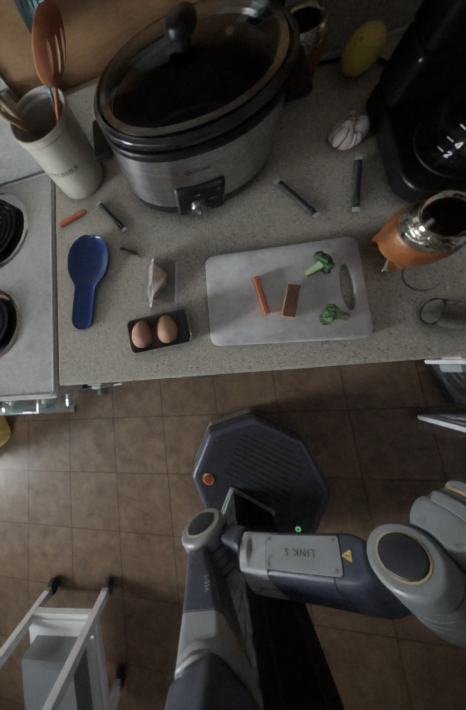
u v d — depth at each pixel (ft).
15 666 4.527
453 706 3.034
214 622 0.906
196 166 1.241
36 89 1.494
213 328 1.497
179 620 3.940
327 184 1.470
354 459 3.643
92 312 1.733
